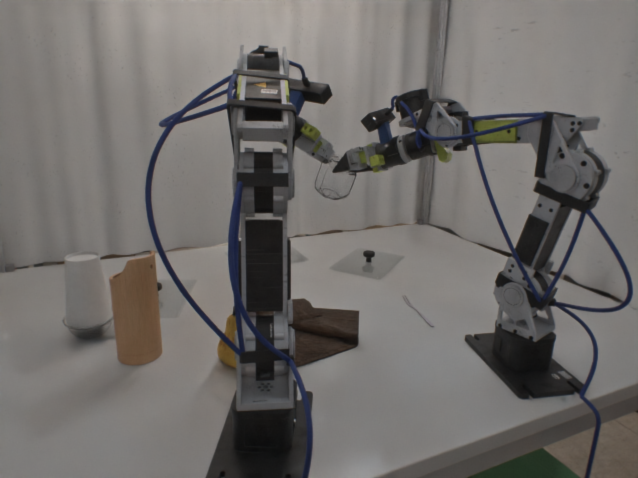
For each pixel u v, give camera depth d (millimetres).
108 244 1459
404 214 1887
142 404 795
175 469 665
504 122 844
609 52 1220
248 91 695
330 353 953
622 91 1191
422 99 994
